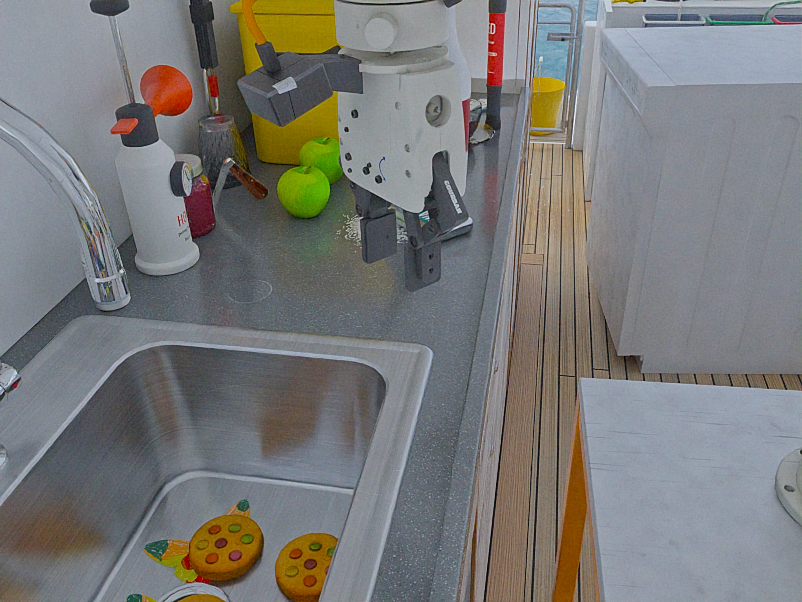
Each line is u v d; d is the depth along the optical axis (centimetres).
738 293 205.1
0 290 80.9
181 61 116.7
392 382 75.6
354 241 102.7
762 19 281.7
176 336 83.8
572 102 365.7
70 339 84.0
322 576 76.7
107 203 99.7
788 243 195.7
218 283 94.1
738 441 72.0
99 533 77.5
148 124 88.1
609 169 229.1
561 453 194.2
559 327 243.2
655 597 57.7
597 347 233.3
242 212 111.8
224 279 94.9
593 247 253.6
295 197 105.1
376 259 60.0
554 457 193.0
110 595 77.4
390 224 59.3
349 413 83.1
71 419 72.7
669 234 196.1
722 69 184.5
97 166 96.8
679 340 214.7
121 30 99.8
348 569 56.5
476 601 116.8
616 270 219.7
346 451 85.9
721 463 69.6
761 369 218.4
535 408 209.6
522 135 132.1
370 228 58.2
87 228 48.9
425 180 49.4
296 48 115.8
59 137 88.7
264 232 105.9
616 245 219.8
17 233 82.8
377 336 83.0
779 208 190.5
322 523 84.6
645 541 62.3
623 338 214.9
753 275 201.8
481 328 81.1
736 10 284.3
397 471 64.8
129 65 102.3
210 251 101.5
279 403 84.3
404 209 52.7
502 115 146.2
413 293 90.6
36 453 68.4
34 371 79.0
